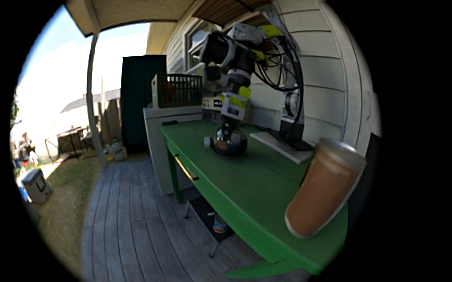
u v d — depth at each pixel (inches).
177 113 31.65
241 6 12.58
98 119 74.74
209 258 14.93
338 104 6.20
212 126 23.84
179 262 13.74
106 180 41.87
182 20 48.17
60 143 54.24
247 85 8.29
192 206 24.19
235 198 5.63
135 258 12.16
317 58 7.19
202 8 15.82
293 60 7.43
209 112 28.15
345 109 4.76
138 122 66.82
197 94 34.80
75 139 66.93
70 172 37.97
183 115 32.79
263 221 3.64
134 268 8.89
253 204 4.91
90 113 41.07
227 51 6.75
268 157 9.78
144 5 24.82
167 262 13.33
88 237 10.87
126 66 52.96
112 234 16.99
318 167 2.14
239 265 11.25
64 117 53.78
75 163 49.95
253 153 10.99
